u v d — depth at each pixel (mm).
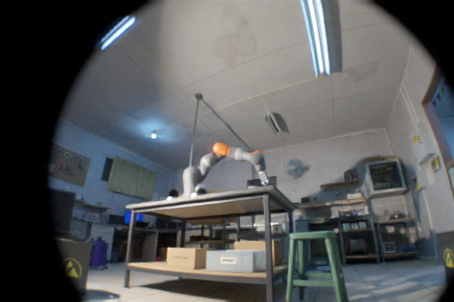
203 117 3478
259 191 1231
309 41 2116
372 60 2322
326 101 3143
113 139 3982
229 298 1322
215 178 5111
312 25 1887
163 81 2610
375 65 2396
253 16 1827
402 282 1399
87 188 3446
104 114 3151
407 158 2970
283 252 3494
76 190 3223
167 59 2267
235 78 2655
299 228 3257
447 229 1938
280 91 2923
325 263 2971
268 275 1072
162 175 5446
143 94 2813
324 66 2411
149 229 4139
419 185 2495
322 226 3741
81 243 1074
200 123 3650
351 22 1846
